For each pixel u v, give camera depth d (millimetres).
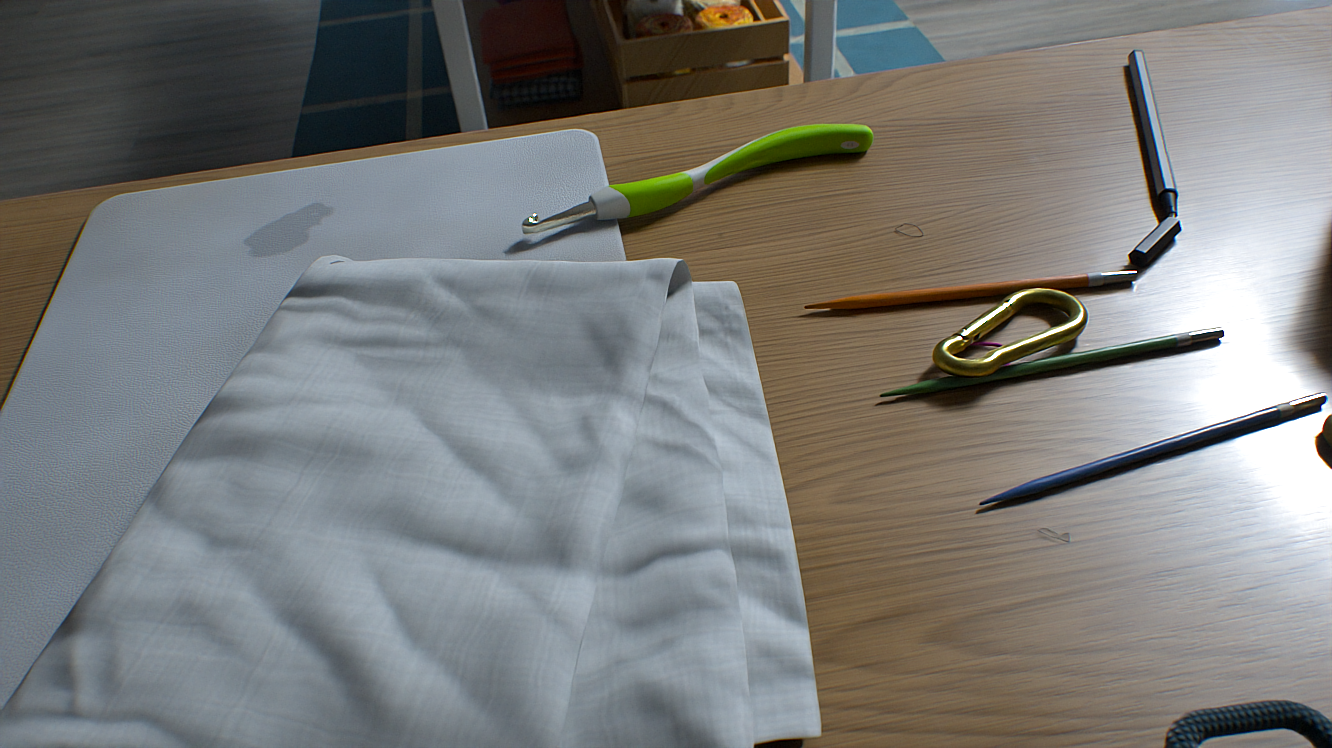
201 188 457
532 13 2106
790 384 344
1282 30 503
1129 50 499
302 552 278
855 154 447
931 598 278
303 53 2710
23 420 351
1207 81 472
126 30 2908
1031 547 288
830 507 304
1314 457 305
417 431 309
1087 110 460
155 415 349
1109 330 352
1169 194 398
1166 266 375
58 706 247
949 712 254
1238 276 368
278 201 444
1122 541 287
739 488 306
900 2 2681
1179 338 341
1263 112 449
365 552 277
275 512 288
